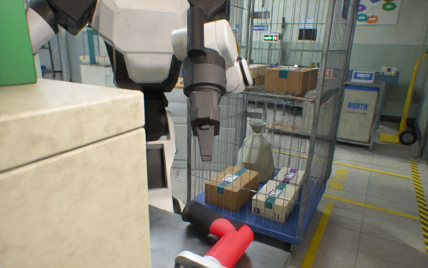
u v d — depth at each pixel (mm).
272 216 1649
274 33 4897
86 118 119
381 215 2211
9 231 101
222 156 2835
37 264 113
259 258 598
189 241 643
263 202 1756
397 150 3629
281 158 3259
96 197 132
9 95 125
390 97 4950
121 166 141
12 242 103
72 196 120
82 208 126
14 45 147
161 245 627
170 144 1043
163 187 1063
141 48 890
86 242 131
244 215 1802
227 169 2095
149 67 932
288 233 1641
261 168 2159
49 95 128
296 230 1670
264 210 1664
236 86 822
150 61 924
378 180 2791
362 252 1807
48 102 114
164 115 1085
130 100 139
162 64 939
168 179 1015
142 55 909
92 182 128
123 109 136
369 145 3559
